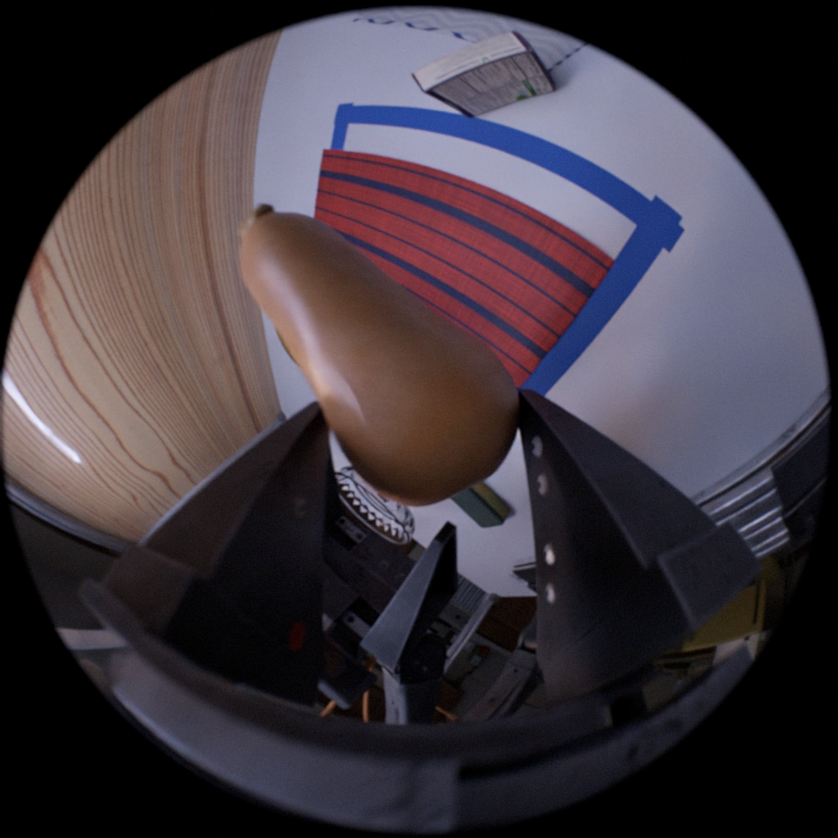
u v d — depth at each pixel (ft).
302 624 0.188
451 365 0.223
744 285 0.240
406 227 0.787
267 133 0.700
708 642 0.948
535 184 0.481
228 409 2.195
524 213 0.553
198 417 1.891
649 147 0.212
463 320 0.906
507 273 0.705
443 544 0.341
